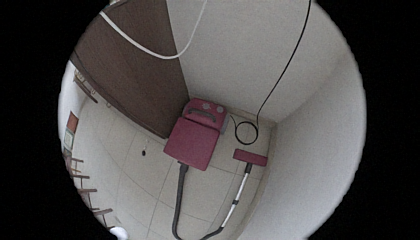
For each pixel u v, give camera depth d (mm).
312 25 93
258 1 132
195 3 194
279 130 635
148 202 479
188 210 488
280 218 198
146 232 288
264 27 217
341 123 125
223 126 627
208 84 622
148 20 186
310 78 277
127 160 619
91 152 563
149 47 273
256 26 227
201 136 537
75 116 626
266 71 384
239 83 521
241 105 691
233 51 364
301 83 330
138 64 266
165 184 571
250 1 144
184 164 485
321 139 223
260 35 253
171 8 214
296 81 339
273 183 434
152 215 422
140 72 293
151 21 200
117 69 190
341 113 129
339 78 126
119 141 687
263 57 331
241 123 772
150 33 236
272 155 588
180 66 538
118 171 556
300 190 214
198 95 778
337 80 141
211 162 657
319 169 175
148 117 428
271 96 500
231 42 328
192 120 600
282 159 467
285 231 106
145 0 100
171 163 646
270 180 481
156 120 499
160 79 424
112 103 215
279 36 219
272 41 251
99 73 128
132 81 273
